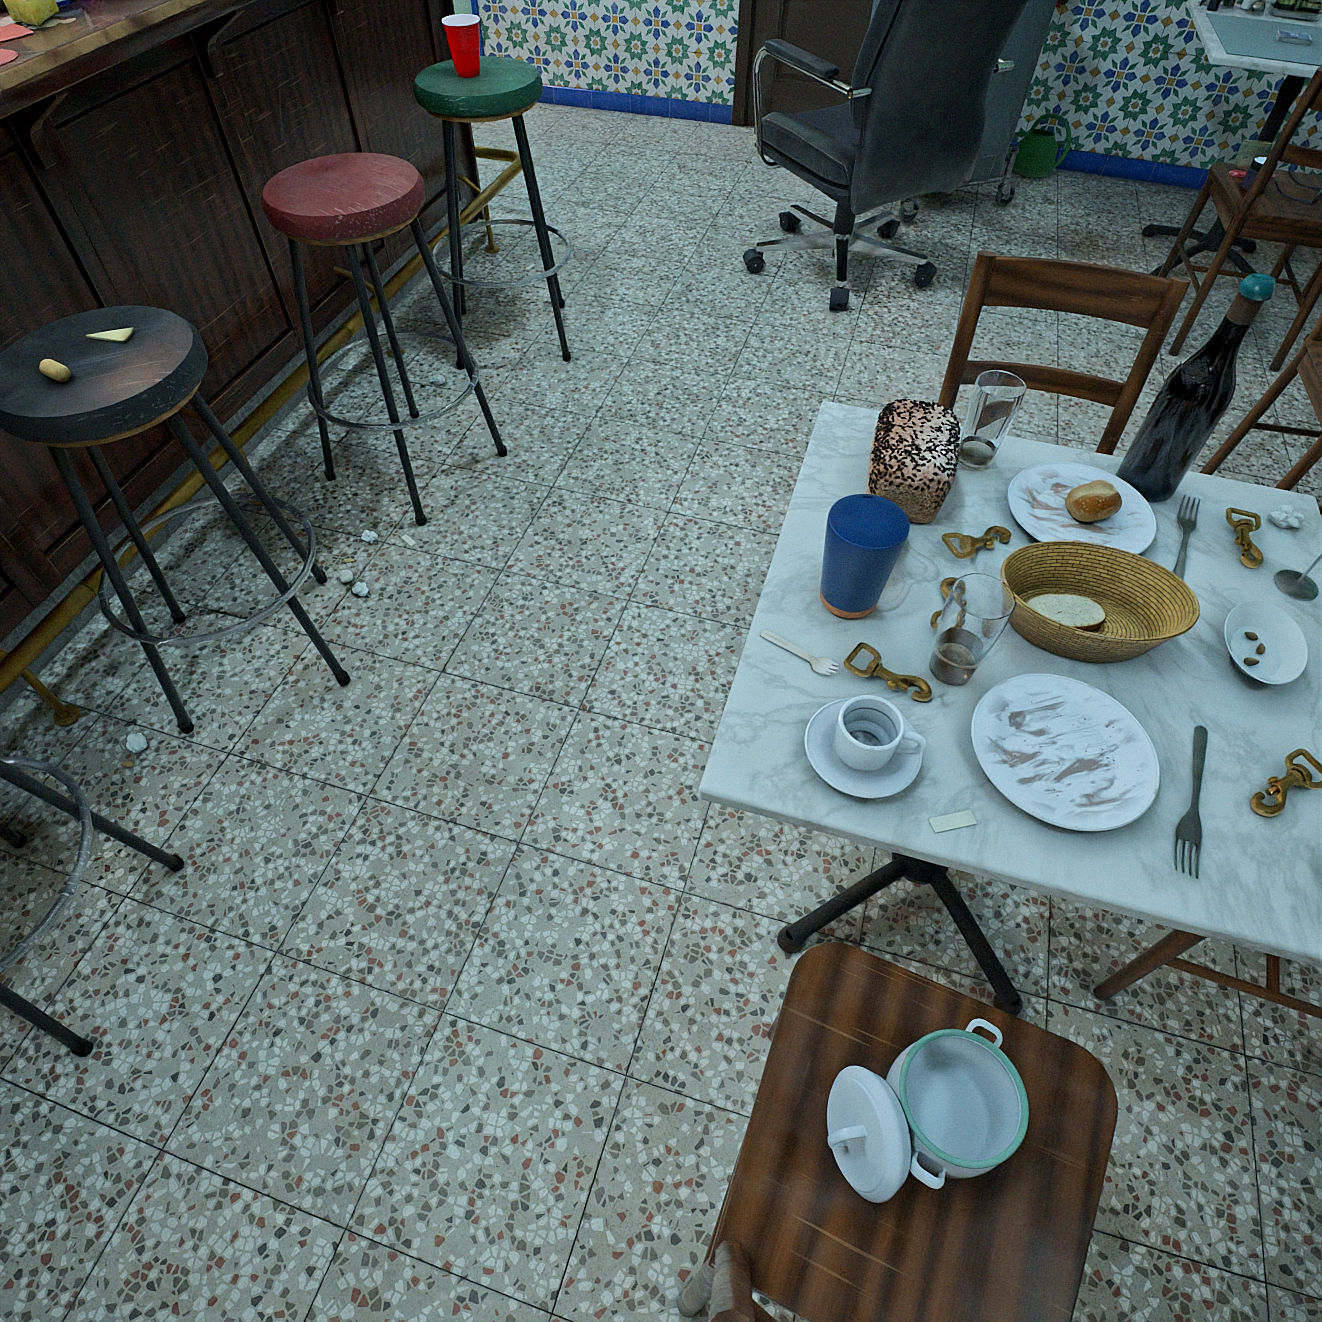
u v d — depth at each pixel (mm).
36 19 1416
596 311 2815
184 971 1438
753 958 1461
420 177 1741
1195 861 784
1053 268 1366
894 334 2736
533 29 3832
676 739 1745
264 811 1634
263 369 2293
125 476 1958
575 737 1747
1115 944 1476
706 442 2369
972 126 2465
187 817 1624
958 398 2513
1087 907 1519
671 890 1539
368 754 1718
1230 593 1007
